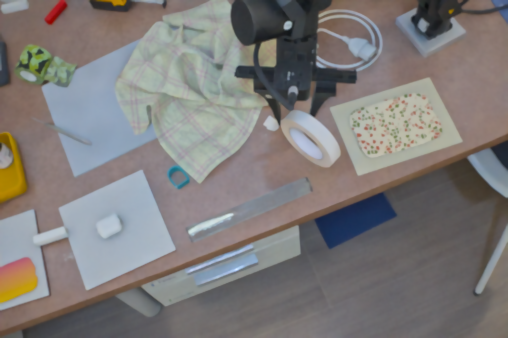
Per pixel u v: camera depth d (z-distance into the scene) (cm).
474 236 157.7
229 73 93.2
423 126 91.3
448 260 155.7
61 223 90.9
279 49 77.7
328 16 102.5
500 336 145.6
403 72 96.1
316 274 158.1
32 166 95.9
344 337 150.2
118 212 90.0
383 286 154.8
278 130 93.9
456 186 164.4
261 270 160.2
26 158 96.7
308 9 71.0
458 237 158.1
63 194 93.1
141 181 91.8
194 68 96.4
